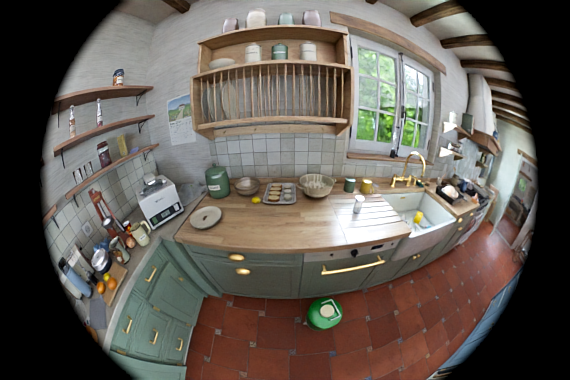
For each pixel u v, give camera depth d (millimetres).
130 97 539
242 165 1084
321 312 675
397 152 1113
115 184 538
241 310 905
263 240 623
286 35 590
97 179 359
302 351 575
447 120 828
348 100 680
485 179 1193
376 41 653
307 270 721
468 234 944
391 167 1101
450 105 734
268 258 669
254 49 557
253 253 638
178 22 405
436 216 849
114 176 527
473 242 905
